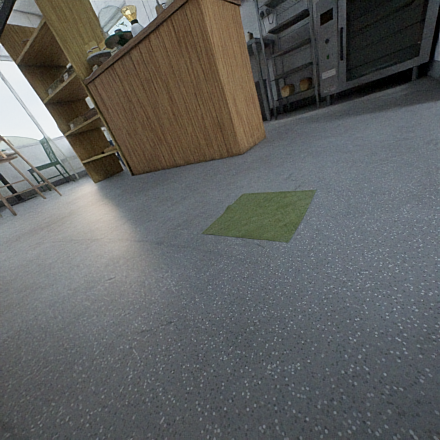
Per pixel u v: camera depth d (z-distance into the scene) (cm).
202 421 25.8
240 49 146.9
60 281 68.8
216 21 125.0
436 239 38.2
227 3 133.6
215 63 126.7
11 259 105.0
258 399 25.9
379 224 45.8
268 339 31.8
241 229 61.6
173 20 125.9
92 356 39.2
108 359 37.5
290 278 40.6
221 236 62.0
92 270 68.6
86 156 273.1
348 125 130.2
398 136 87.7
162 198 116.3
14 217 231.5
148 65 149.7
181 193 113.1
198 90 141.2
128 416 28.9
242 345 32.2
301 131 158.5
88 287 60.3
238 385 27.8
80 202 188.6
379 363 25.4
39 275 78.1
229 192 91.7
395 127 98.9
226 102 136.2
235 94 142.7
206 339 34.9
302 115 233.4
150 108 169.4
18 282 78.5
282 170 95.4
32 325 53.2
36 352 44.8
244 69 151.7
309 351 28.7
